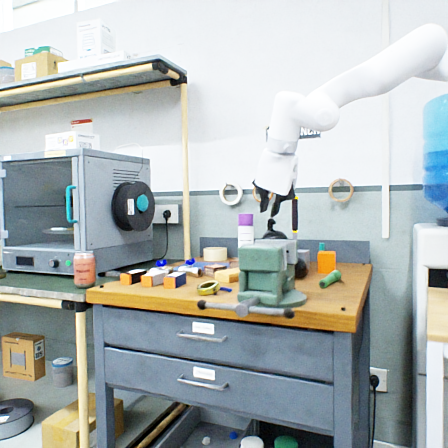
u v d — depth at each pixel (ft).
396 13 4.866
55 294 3.991
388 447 5.081
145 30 6.344
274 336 3.086
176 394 3.475
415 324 4.167
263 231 5.681
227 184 5.768
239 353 3.213
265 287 2.864
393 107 4.924
